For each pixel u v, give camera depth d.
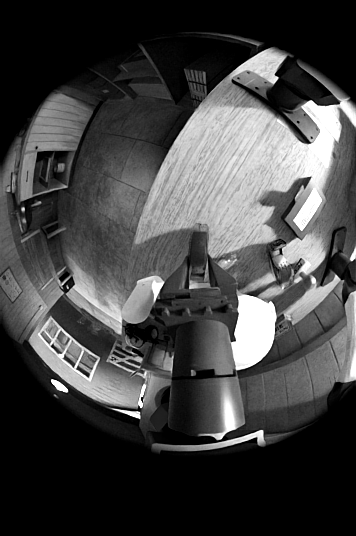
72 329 1.910
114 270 1.468
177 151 0.163
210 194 0.191
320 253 0.214
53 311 1.742
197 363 0.062
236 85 0.082
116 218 1.126
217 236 0.223
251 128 0.130
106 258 1.390
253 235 0.215
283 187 0.169
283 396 0.132
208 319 0.103
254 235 0.215
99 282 1.667
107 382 1.290
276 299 0.288
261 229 0.208
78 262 1.545
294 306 0.305
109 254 1.352
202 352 0.071
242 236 0.218
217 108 0.119
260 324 0.185
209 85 0.294
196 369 0.058
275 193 0.177
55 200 0.995
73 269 1.678
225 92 0.097
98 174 0.909
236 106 0.112
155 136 0.758
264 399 0.178
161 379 1.074
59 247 1.438
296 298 0.286
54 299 1.365
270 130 0.125
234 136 0.143
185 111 0.634
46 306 1.045
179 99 0.521
